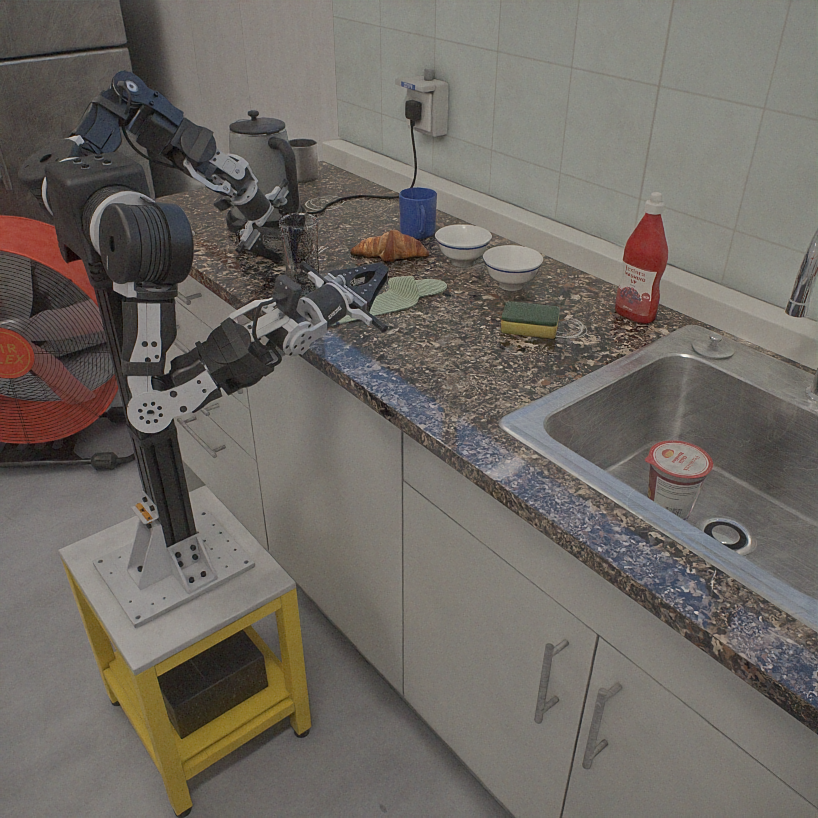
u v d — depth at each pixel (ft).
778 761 2.888
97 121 4.162
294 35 7.185
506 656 4.141
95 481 8.088
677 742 3.299
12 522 7.577
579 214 5.310
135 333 3.408
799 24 3.827
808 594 3.636
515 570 3.790
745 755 3.011
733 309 4.452
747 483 4.270
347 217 6.011
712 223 4.566
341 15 6.525
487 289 4.989
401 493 4.405
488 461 3.540
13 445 8.349
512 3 5.121
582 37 4.802
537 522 3.294
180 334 6.339
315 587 5.990
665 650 3.154
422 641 4.867
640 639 3.249
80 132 4.090
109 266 3.351
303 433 5.151
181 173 10.253
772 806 2.995
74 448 8.546
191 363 3.520
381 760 5.567
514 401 3.940
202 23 8.425
